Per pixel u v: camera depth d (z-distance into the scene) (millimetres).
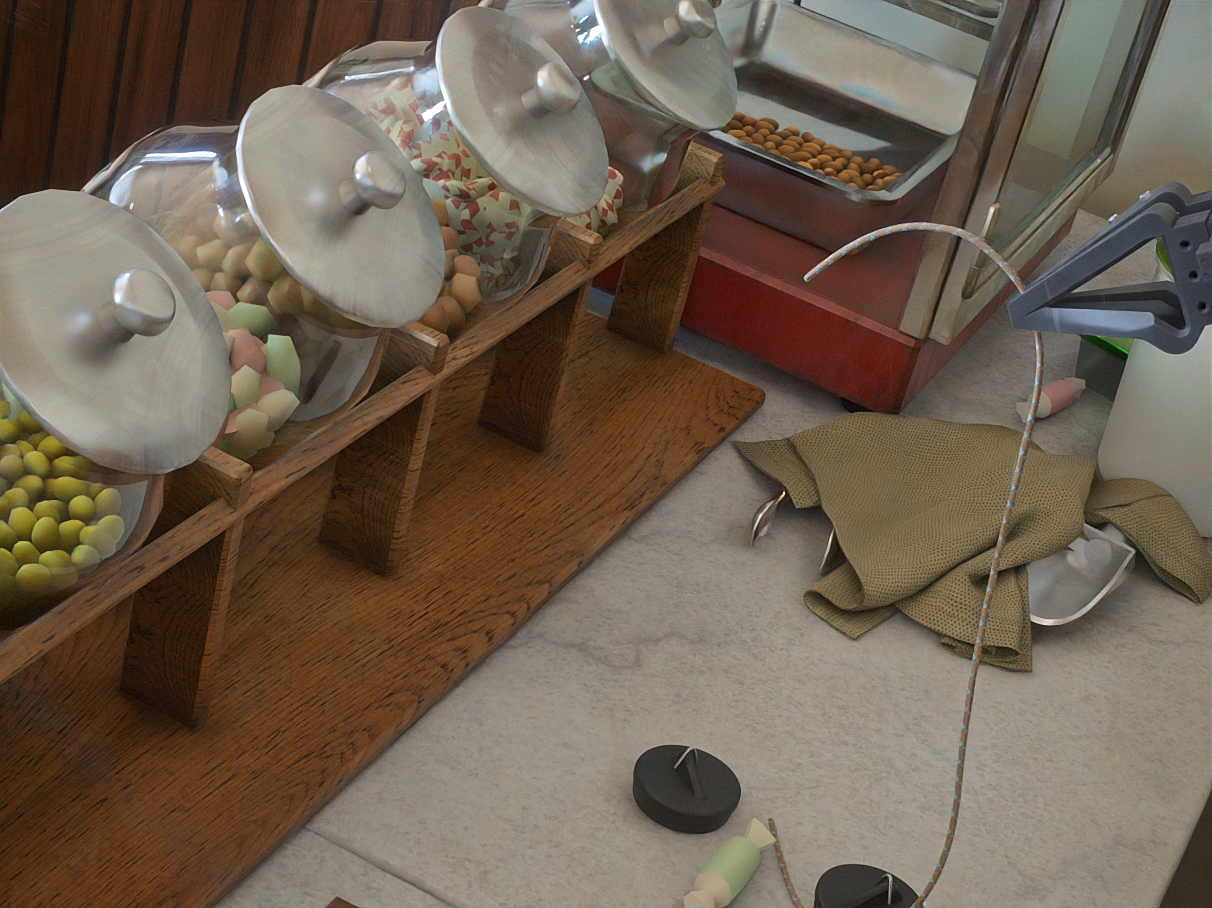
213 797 977
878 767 1128
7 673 833
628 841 1036
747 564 1261
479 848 1008
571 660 1145
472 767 1055
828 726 1148
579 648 1156
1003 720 1189
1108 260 870
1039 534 1286
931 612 1241
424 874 985
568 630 1167
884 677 1197
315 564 1143
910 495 1354
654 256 1399
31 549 889
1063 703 1216
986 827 1107
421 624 1120
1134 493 1374
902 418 1394
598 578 1215
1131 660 1269
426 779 1040
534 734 1087
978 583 1268
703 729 1122
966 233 915
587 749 1087
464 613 1137
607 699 1124
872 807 1099
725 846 1023
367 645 1095
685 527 1279
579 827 1036
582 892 999
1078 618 1294
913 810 1105
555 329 1250
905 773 1129
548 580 1180
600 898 998
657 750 1074
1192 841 2017
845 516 1296
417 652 1100
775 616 1223
